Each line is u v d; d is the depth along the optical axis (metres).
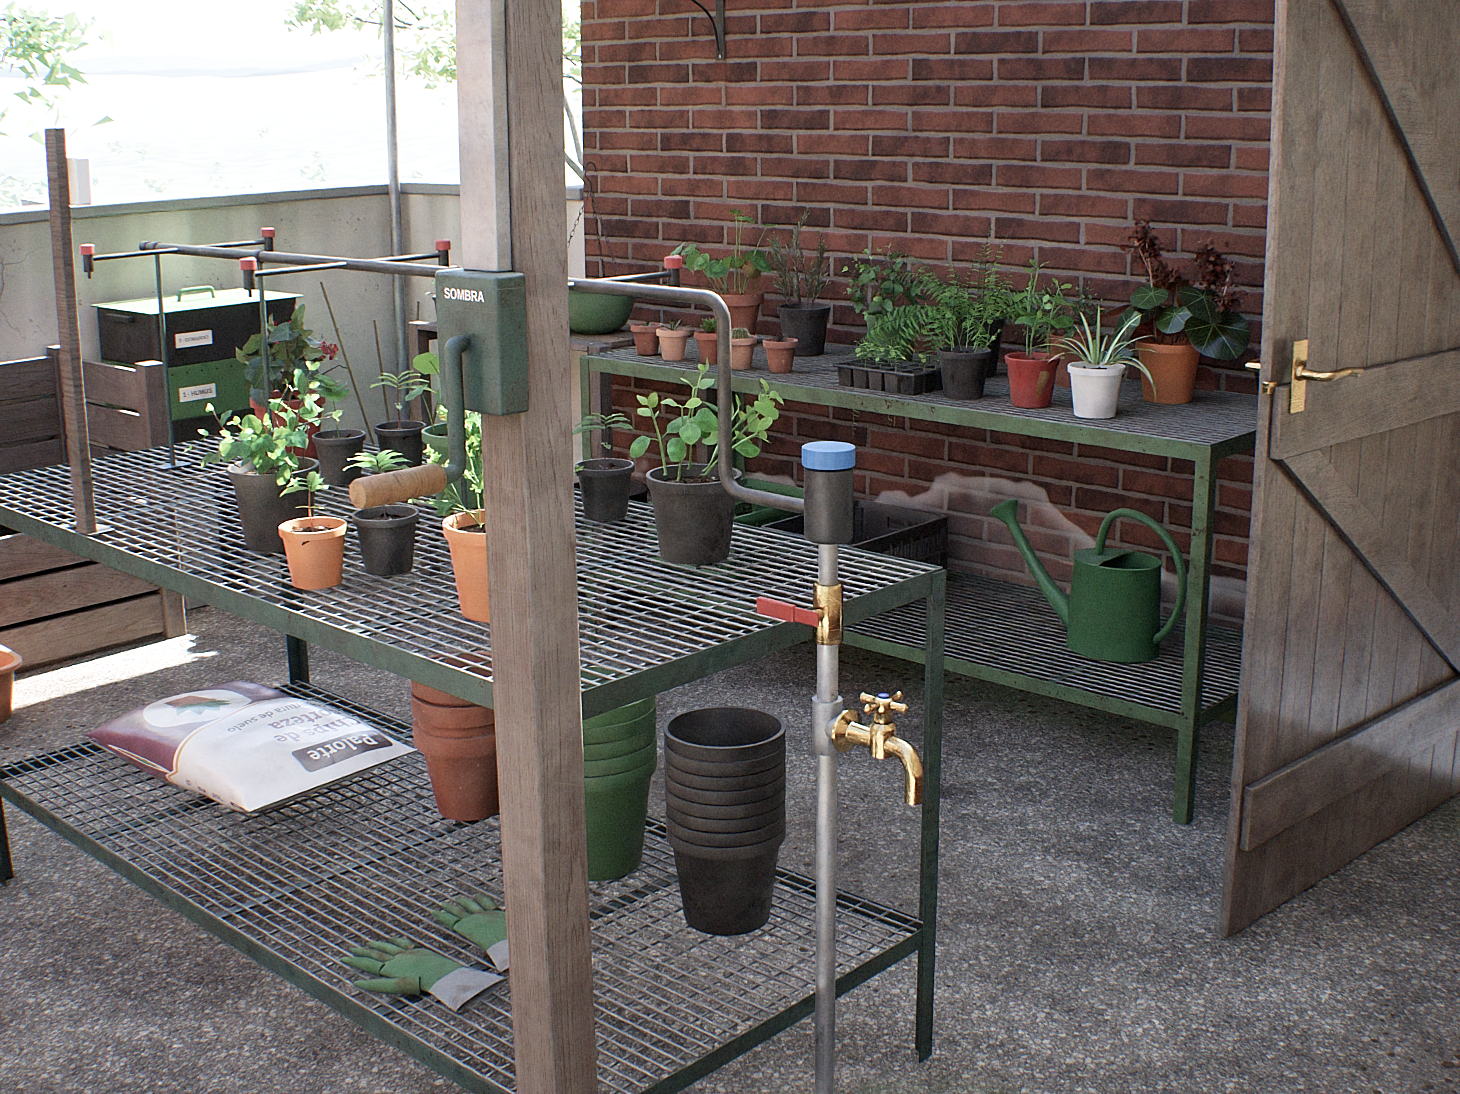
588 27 5.060
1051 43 4.030
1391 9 2.824
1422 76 2.936
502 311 1.663
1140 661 3.748
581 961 1.912
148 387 4.539
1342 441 2.905
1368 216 2.877
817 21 4.485
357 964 2.413
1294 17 2.618
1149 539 4.106
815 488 2.047
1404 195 2.955
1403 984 2.808
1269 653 2.893
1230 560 3.968
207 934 3.016
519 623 1.788
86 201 2.520
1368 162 2.848
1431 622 3.289
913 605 4.200
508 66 1.643
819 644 2.104
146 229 5.131
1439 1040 2.626
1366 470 3.022
